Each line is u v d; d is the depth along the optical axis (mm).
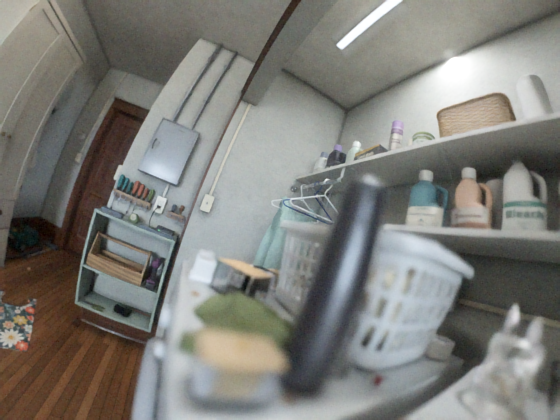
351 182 279
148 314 1294
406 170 915
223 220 1472
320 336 225
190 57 1460
